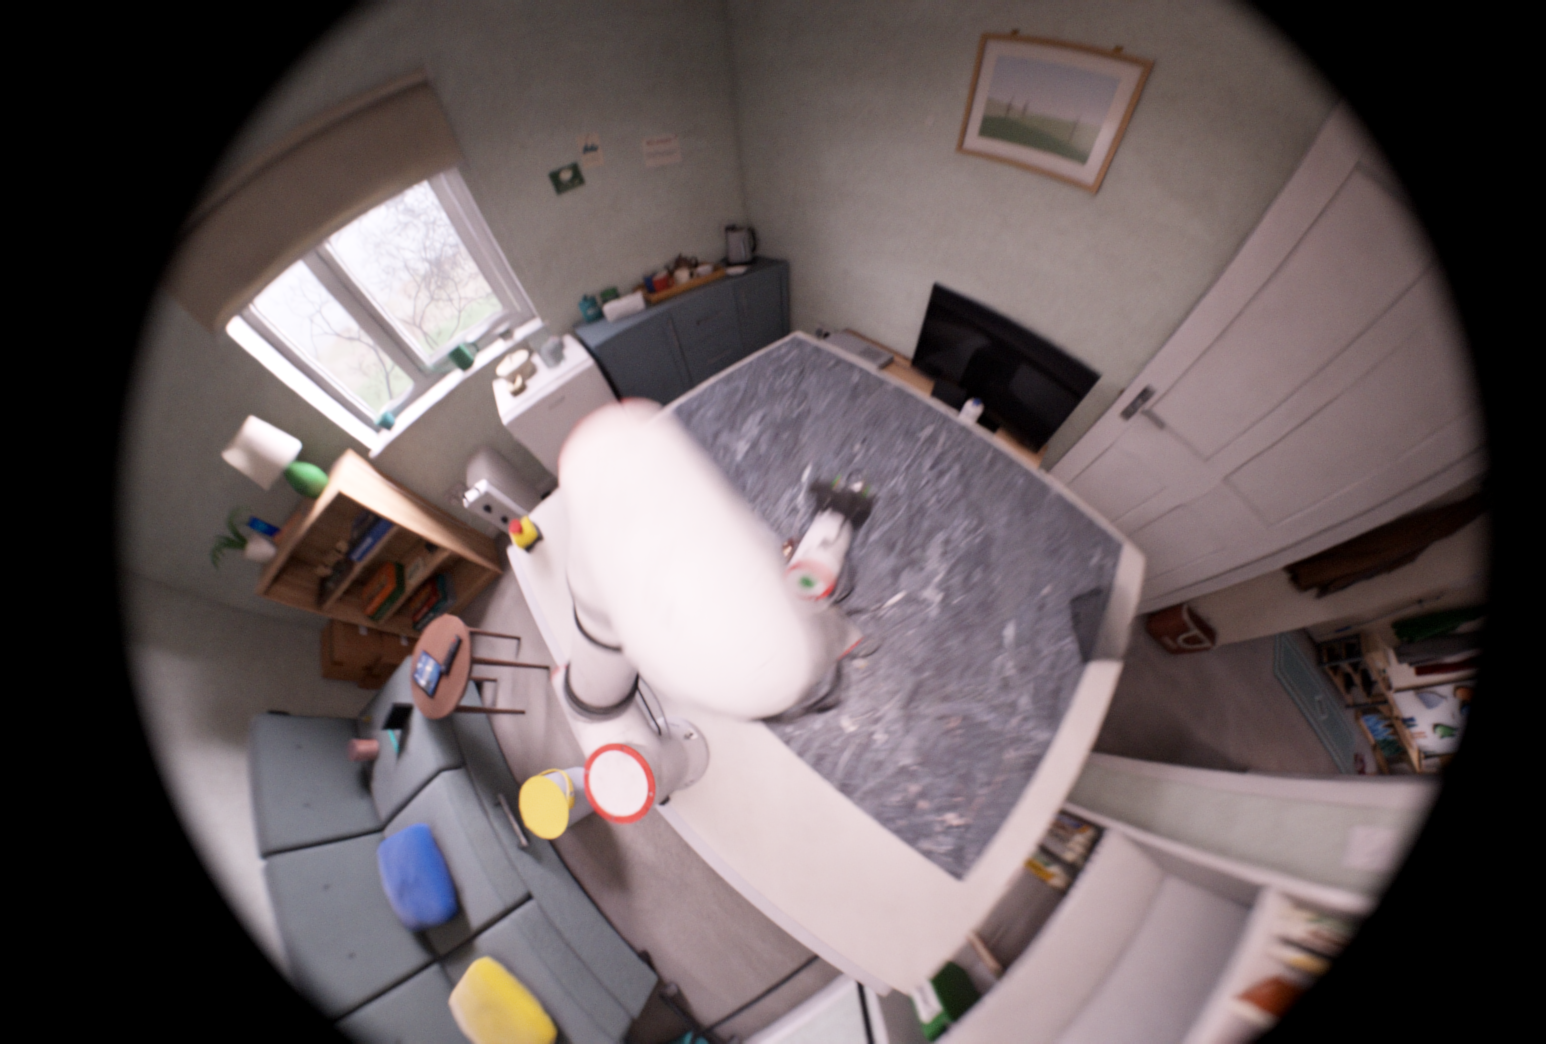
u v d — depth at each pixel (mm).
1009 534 716
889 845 410
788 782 476
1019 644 585
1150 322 615
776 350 1088
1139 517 939
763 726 528
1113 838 354
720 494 203
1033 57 288
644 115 735
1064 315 831
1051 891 469
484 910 408
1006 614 620
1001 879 350
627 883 794
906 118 644
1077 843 430
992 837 397
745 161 1161
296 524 491
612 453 182
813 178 1059
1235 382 447
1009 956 370
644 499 165
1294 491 399
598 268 1165
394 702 658
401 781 569
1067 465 1105
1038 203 625
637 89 626
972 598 641
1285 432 370
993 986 313
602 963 478
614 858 847
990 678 556
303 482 472
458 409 1055
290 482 429
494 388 1068
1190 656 1156
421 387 921
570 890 675
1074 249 653
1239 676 1024
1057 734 483
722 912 765
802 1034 403
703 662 138
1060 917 290
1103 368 838
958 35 333
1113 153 367
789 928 330
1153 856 290
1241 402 456
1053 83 319
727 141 1041
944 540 711
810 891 368
